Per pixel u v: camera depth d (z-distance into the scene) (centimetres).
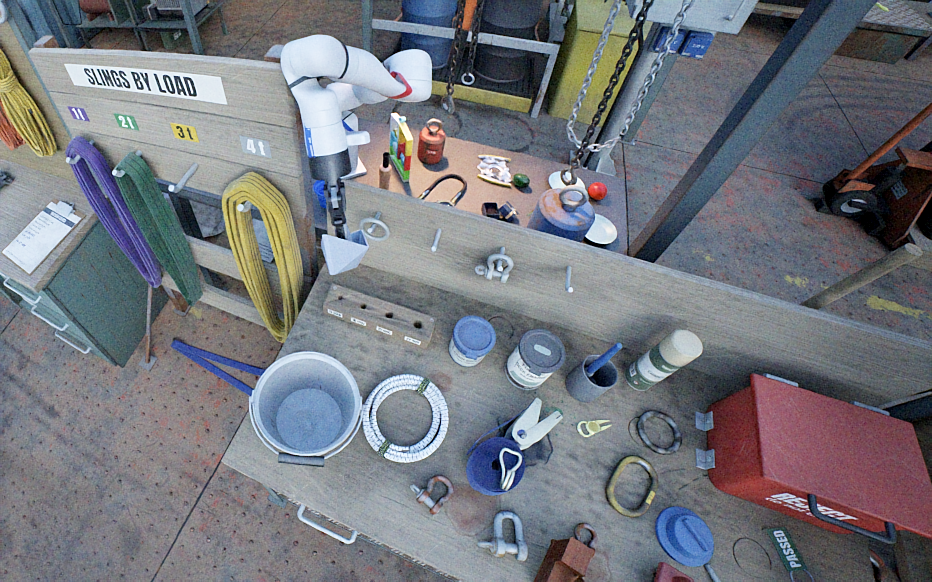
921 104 191.2
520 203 128.3
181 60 92.4
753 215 180.7
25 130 153.7
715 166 77.3
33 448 198.1
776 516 62.4
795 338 63.0
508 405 90.9
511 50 246.9
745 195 188.5
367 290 118.8
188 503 169.8
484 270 93.9
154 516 168.9
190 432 189.3
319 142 75.9
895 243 146.4
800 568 56.6
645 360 79.9
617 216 116.6
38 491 184.1
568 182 102.1
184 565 154.6
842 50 228.6
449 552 76.3
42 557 165.0
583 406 85.9
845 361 59.7
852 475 52.1
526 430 81.8
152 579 153.1
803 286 153.5
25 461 194.5
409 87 85.5
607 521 71.4
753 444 61.6
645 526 68.8
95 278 182.4
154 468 182.0
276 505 162.5
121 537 165.6
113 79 108.6
